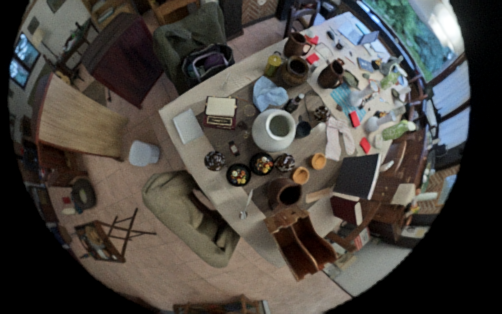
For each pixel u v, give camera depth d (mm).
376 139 657
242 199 596
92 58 779
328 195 579
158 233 961
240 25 1829
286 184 481
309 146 700
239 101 791
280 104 780
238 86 826
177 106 770
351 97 738
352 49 1010
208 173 643
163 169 1291
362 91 659
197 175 633
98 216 849
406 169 704
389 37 1307
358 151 677
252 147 699
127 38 955
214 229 595
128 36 955
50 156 531
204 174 640
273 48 942
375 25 1449
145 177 1233
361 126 741
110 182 1132
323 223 514
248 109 774
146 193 423
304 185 619
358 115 767
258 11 1927
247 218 554
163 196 474
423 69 2466
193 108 770
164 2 1218
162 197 460
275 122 720
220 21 1021
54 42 940
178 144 689
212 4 850
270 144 545
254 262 864
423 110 805
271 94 805
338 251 706
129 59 1091
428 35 1906
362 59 936
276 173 648
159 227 1001
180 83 1164
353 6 1621
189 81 966
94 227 364
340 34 1069
